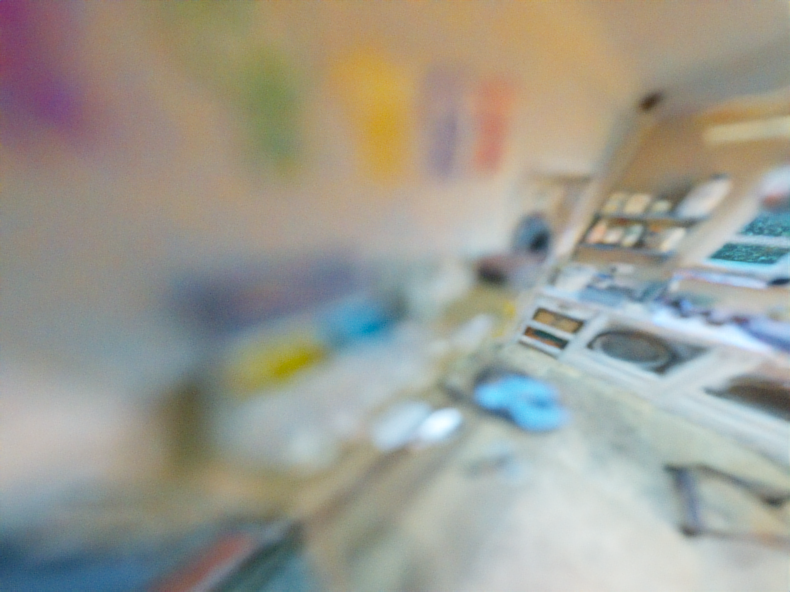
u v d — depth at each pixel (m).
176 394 0.319
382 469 0.686
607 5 0.467
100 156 0.205
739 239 1.431
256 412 0.238
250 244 0.322
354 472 0.681
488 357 1.130
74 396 0.287
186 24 0.192
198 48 0.203
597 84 0.700
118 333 0.282
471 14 0.346
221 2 0.193
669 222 1.499
